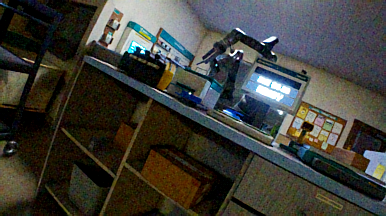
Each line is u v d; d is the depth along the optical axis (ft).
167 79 3.875
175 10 16.966
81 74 3.526
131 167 2.890
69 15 7.721
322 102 17.442
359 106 16.209
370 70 13.006
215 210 2.747
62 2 8.234
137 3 13.503
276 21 13.845
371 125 15.628
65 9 7.499
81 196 3.524
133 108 5.126
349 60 13.475
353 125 16.161
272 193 2.130
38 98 6.171
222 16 17.384
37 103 6.205
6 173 3.670
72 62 6.746
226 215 2.268
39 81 5.970
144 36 14.408
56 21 3.966
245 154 4.070
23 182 3.751
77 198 3.570
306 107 17.866
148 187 3.905
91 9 7.360
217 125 2.452
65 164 3.964
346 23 9.947
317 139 17.156
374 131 15.412
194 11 19.078
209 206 2.790
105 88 4.131
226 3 14.768
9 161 4.052
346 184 2.157
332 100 17.141
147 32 14.469
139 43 14.434
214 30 21.854
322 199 1.935
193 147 4.481
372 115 15.696
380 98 15.592
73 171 3.642
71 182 3.657
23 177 3.883
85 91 3.745
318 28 11.936
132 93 4.875
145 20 14.796
